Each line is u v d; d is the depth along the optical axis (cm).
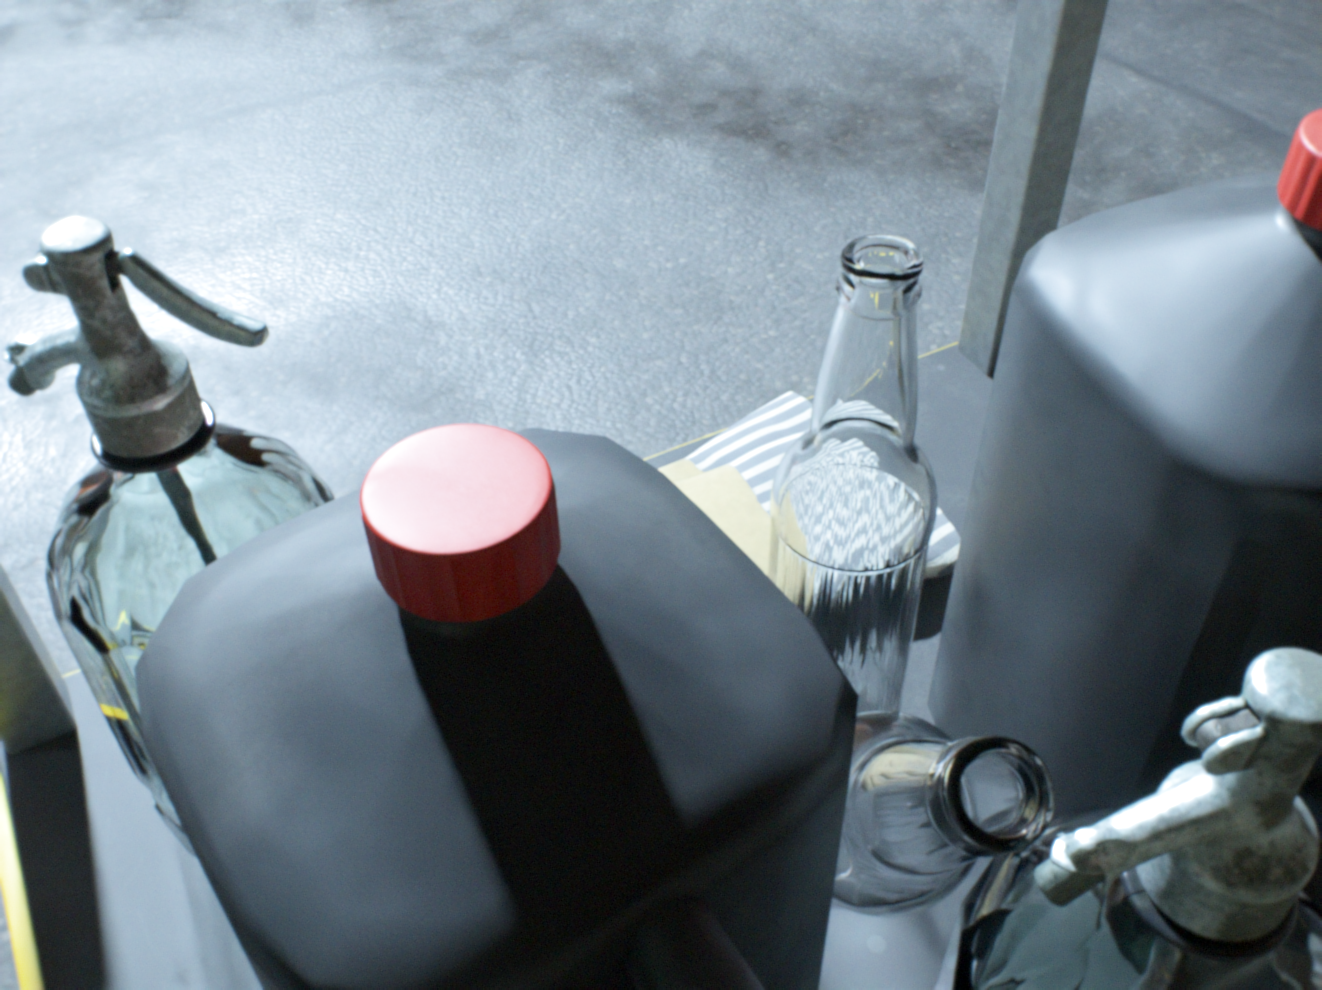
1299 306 36.3
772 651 29.9
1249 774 26.5
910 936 51.3
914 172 118.4
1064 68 63.0
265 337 38.5
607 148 122.4
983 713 51.1
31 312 105.5
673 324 102.9
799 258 109.0
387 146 123.4
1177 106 126.2
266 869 26.5
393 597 26.9
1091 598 41.7
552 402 96.4
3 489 90.8
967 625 50.6
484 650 27.2
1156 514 37.5
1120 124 123.9
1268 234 37.7
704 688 28.4
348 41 139.3
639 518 32.4
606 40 138.4
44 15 145.3
